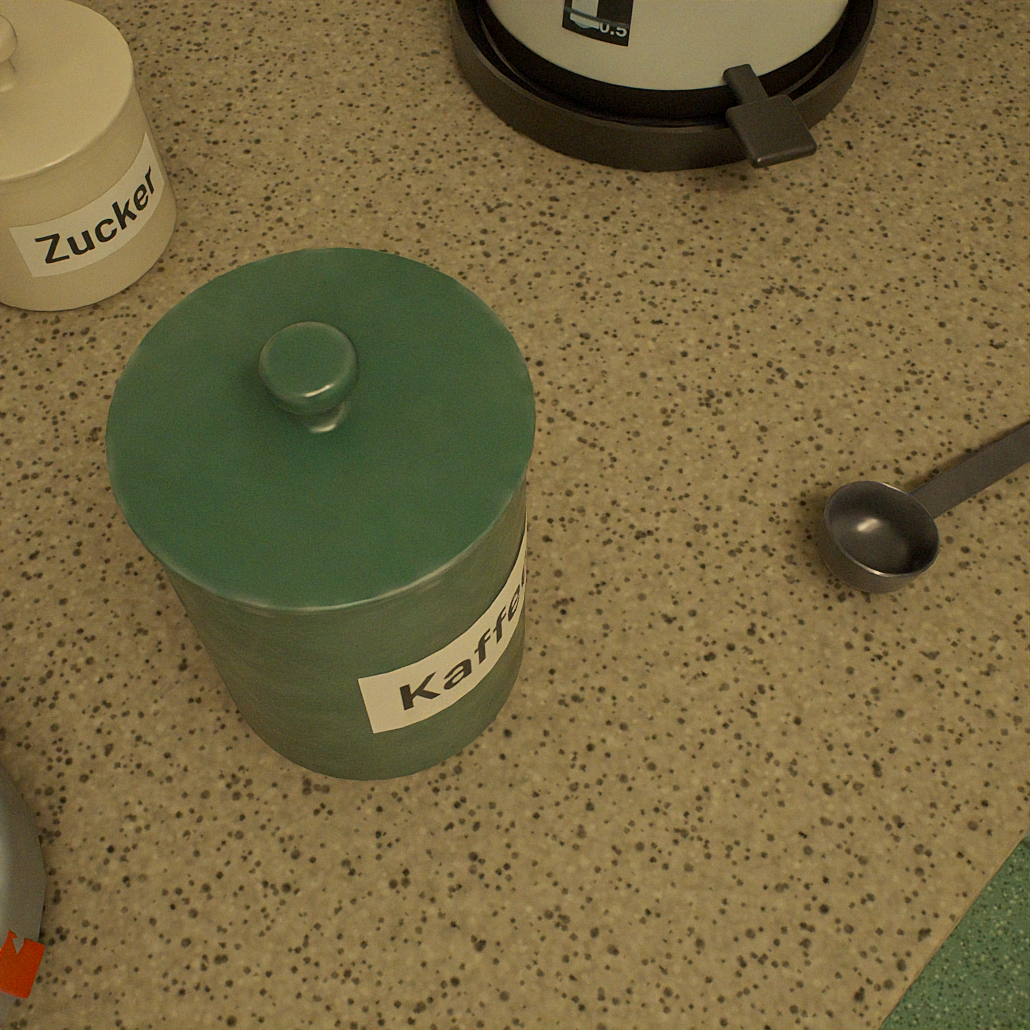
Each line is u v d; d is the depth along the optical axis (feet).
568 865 1.208
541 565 1.365
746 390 1.464
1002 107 1.666
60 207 1.414
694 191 1.616
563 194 1.622
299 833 1.233
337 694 1.032
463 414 0.936
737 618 1.326
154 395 0.957
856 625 1.316
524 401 0.943
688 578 1.350
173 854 1.228
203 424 0.938
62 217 1.425
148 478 0.922
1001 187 1.599
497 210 1.613
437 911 1.192
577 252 1.575
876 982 1.146
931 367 1.470
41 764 1.278
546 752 1.263
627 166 1.628
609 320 1.521
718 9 1.462
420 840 1.225
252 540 0.892
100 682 1.319
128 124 1.431
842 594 1.334
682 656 1.307
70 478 1.442
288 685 1.030
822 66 1.642
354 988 1.161
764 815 1.224
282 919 1.194
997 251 1.549
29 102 1.390
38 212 1.408
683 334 1.507
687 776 1.246
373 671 0.997
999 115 1.659
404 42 1.771
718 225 1.587
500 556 0.981
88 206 1.434
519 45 1.613
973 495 1.339
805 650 1.305
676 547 1.369
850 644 1.306
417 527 0.892
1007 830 1.208
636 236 1.583
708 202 1.606
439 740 1.193
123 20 1.816
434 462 0.915
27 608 1.364
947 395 1.450
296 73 1.749
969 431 1.426
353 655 0.961
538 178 1.637
